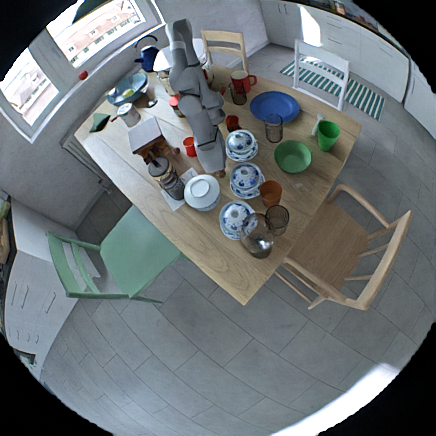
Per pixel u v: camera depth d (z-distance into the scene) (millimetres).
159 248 1058
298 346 1083
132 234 1125
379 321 961
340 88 1725
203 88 734
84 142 1112
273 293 1262
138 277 1027
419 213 1111
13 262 782
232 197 743
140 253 1073
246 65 1286
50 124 1120
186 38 532
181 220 757
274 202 637
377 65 1334
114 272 1069
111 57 1158
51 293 1184
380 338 897
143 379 1181
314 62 1967
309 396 879
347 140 716
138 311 1410
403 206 1187
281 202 696
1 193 945
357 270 1160
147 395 1112
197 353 1211
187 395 1079
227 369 1124
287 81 1902
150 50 1070
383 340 877
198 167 821
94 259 1662
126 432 842
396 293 988
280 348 1109
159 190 826
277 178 730
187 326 1300
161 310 1379
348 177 1401
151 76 1201
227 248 684
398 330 850
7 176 962
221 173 755
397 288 999
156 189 832
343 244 772
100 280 1574
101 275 1589
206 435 848
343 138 723
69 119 1238
